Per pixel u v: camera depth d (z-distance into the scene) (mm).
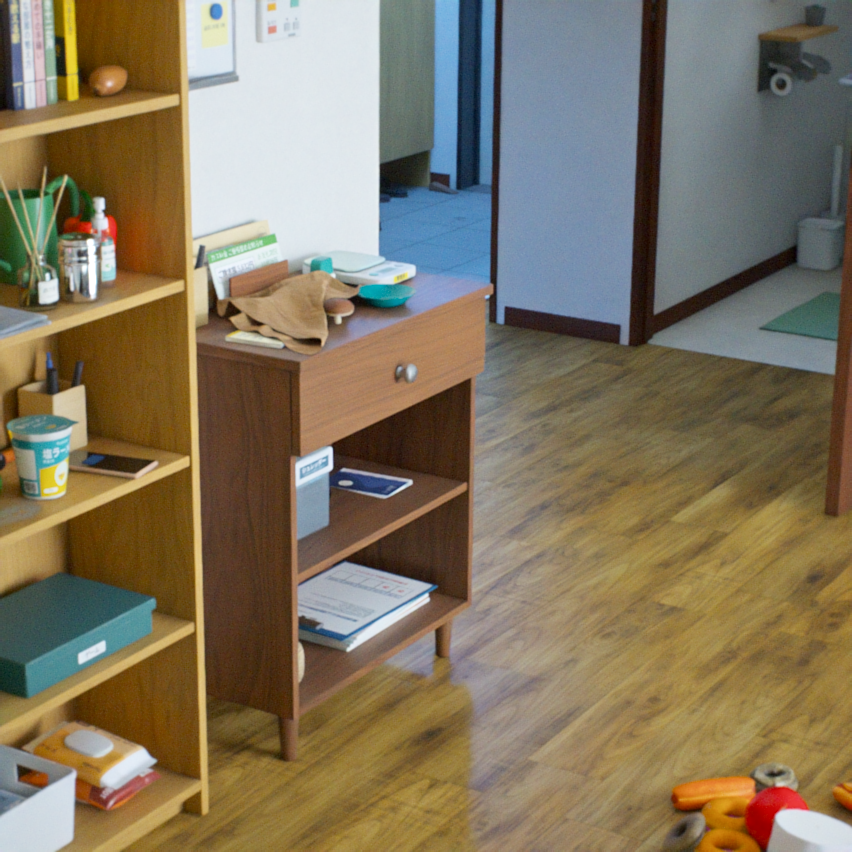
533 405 5578
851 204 4538
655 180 6057
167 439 3228
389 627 3863
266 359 3333
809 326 6360
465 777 3543
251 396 3383
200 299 3479
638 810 3437
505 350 6091
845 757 3627
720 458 5170
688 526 4710
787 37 6526
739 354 6073
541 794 3487
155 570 3317
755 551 4565
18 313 2885
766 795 3286
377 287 3688
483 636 4111
